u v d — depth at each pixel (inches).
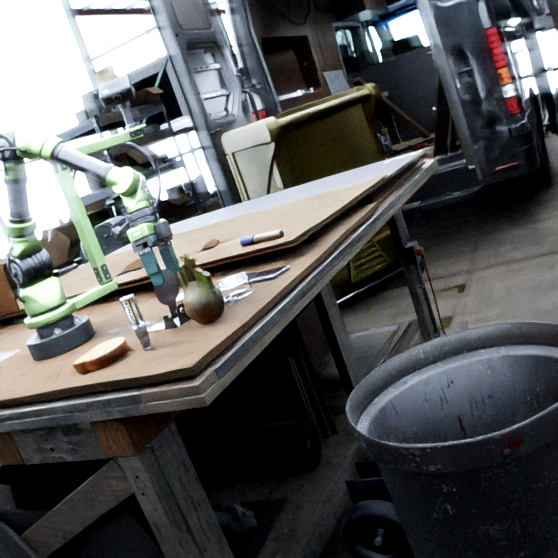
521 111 180.39
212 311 53.24
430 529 51.74
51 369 58.65
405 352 64.84
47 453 54.20
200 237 95.44
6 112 251.41
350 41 593.14
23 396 52.79
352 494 76.01
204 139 177.60
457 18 155.04
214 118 184.65
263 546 70.76
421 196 195.80
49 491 87.48
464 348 64.96
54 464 103.33
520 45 228.35
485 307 138.35
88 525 55.65
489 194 246.54
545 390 60.82
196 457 86.93
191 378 45.71
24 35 266.77
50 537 58.64
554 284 136.42
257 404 89.72
